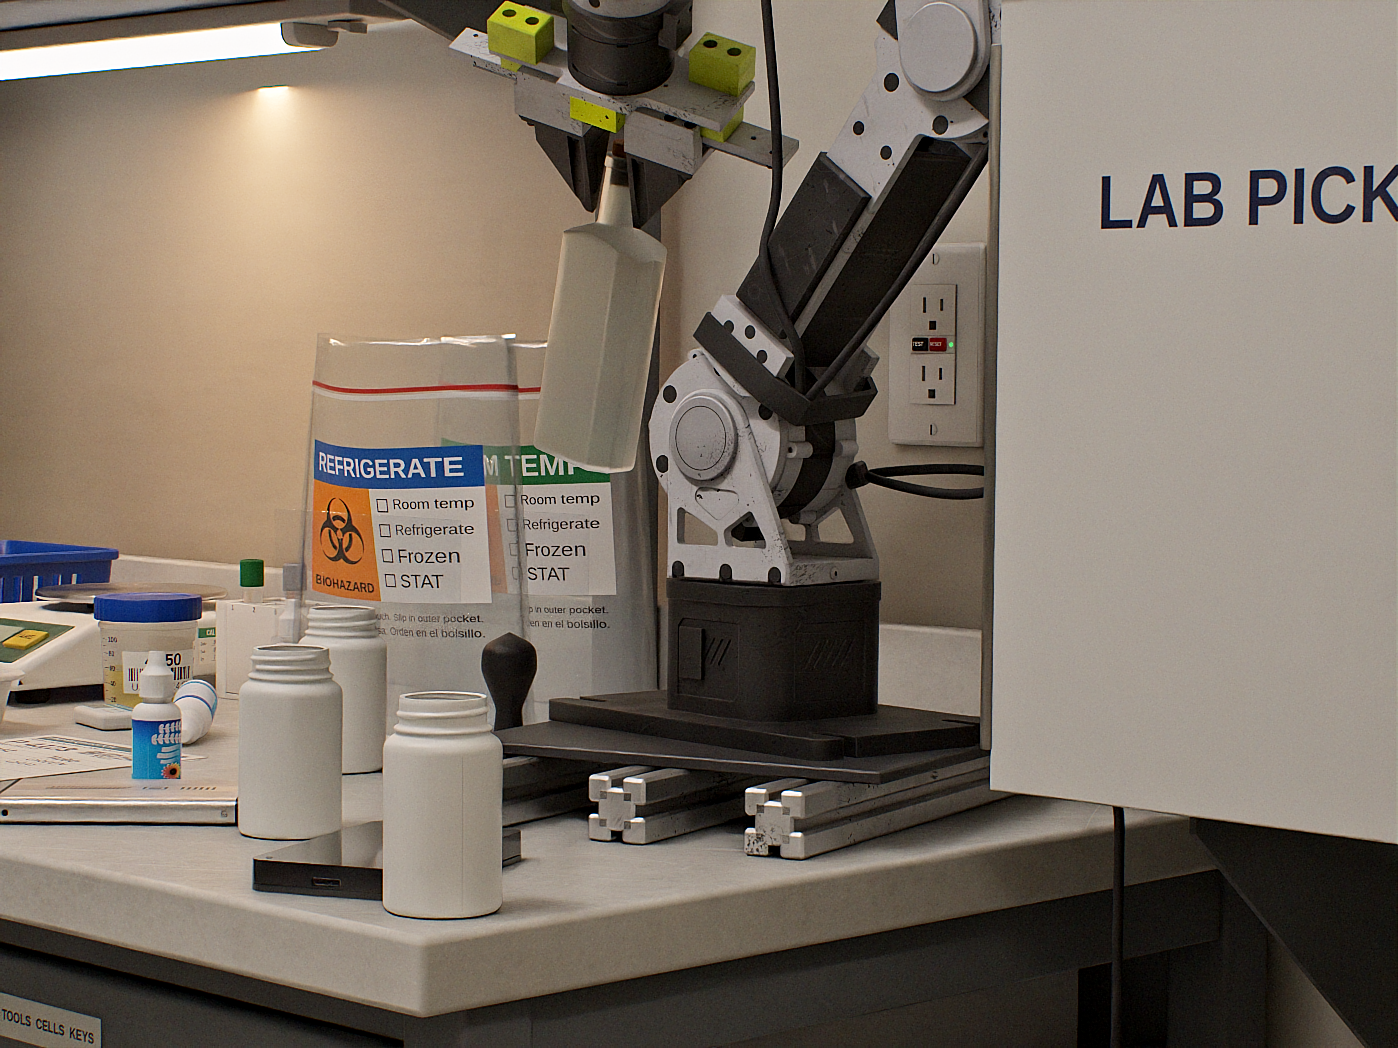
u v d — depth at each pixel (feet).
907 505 5.988
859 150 4.900
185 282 7.560
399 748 4.094
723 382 5.085
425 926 4.043
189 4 6.481
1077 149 4.445
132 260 7.708
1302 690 4.211
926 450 5.951
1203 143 4.295
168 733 5.231
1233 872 4.696
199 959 4.294
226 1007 4.449
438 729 4.090
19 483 8.082
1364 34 4.112
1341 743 4.171
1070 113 4.452
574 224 6.606
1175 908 5.194
